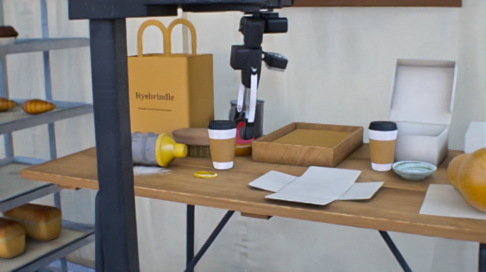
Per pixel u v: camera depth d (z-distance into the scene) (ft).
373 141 4.375
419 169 4.315
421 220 3.351
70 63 7.175
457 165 3.711
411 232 3.334
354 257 6.000
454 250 5.562
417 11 5.321
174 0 2.306
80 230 6.989
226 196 3.883
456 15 5.166
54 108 6.736
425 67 5.031
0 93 7.234
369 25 5.538
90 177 4.374
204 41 6.337
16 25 7.487
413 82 5.037
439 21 5.248
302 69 5.849
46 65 6.843
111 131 2.544
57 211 6.711
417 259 5.747
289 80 5.933
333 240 6.052
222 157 4.513
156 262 7.087
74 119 7.317
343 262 6.052
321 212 3.557
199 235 6.801
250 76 4.692
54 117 6.015
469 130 4.384
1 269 5.851
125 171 2.609
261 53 4.643
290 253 6.283
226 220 5.002
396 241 5.805
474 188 3.301
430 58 5.349
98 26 2.469
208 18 6.267
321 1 5.449
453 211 3.479
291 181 4.174
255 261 6.566
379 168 4.409
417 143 4.451
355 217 3.467
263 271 6.537
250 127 4.842
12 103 6.547
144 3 2.323
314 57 5.782
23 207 6.672
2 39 5.687
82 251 7.689
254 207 3.749
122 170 2.585
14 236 6.129
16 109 6.730
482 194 3.275
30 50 5.642
